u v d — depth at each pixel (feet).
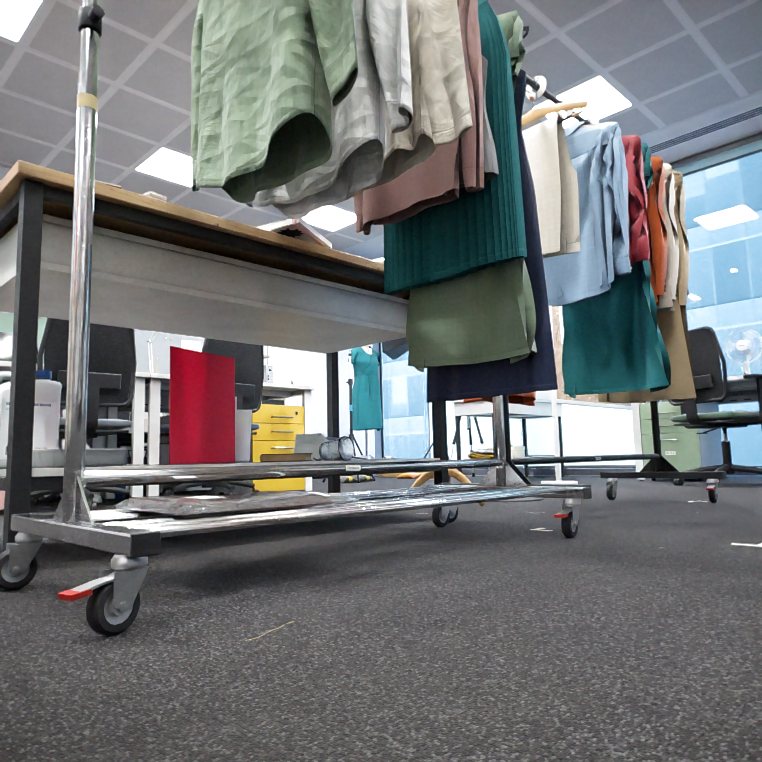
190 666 2.266
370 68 4.362
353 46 3.718
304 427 14.233
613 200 7.654
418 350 6.403
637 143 8.229
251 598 3.369
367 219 5.907
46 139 16.673
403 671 2.158
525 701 1.869
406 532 6.185
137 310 6.406
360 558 4.636
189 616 3.006
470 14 5.244
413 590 3.472
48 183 4.717
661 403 15.679
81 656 2.417
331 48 3.939
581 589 3.393
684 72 14.408
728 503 8.642
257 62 4.409
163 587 3.727
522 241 5.355
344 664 2.247
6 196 4.925
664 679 2.022
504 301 5.771
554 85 14.795
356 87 4.325
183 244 6.102
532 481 17.358
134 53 13.272
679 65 14.142
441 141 4.752
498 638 2.521
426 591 3.438
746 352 15.653
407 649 2.405
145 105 15.208
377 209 5.852
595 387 8.725
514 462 6.651
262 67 4.372
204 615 3.019
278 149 4.571
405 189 5.654
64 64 13.570
